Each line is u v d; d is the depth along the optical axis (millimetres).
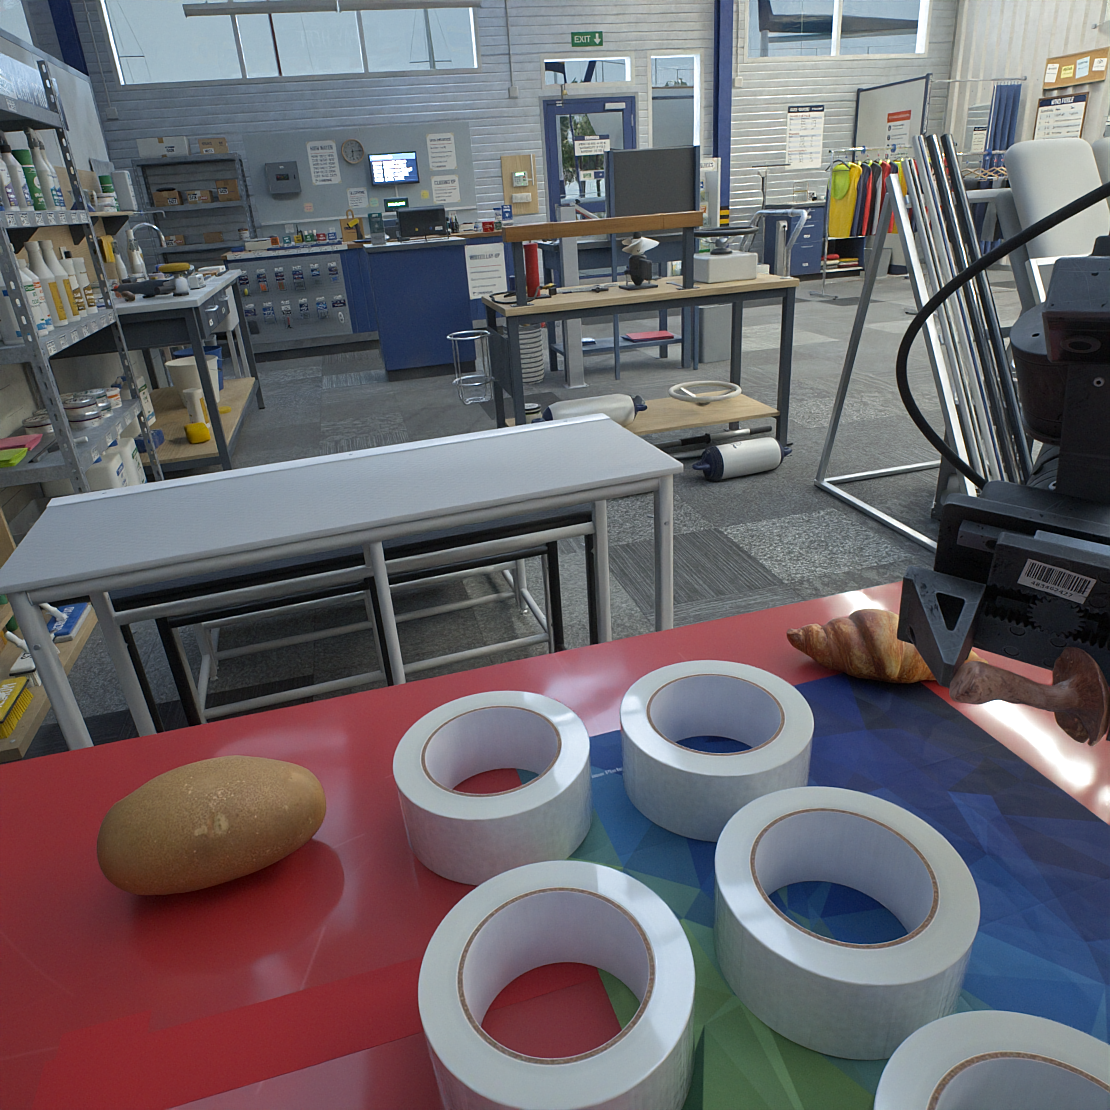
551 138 8858
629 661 613
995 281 8639
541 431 1487
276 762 445
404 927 401
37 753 1988
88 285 3087
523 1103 273
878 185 7754
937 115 9883
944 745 498
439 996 313
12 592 1013
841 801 394
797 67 9222
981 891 396
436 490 1226
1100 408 305
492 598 2493
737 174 9542
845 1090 314
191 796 410
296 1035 351
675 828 444
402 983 372
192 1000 370
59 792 515
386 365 5765
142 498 1289
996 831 431
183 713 2109
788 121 9438
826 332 6489
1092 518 318
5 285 2288
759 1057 328
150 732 1477
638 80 8842
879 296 8139
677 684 501
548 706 484
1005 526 329
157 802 406
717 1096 315
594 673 601
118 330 3279
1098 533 307
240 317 5070
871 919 386
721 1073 323
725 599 2483
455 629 2425
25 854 465
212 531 1132
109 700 2190
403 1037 347
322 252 6753
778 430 3653
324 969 382
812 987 314
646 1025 295
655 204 5018
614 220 3076
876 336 6201
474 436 1477
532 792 416
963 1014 290
